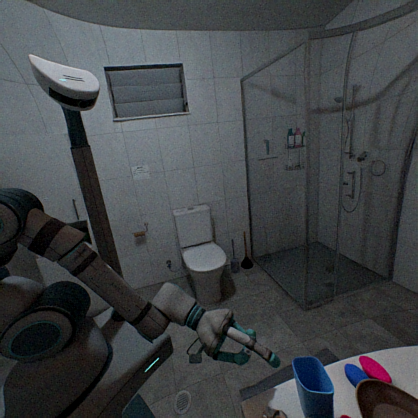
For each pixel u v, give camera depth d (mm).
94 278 494
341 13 2144
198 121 2154
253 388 1311
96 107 1887
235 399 1283
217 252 2032
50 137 1578
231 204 2471
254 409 513
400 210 1869
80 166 605
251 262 2551
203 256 1990
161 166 2159
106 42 1798
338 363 588
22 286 504
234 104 2211
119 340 657
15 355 481
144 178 2141
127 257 2286
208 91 2113
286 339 1608
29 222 446
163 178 2193
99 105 1890
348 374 552
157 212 2261
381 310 1775
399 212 1873
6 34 1683
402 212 1872
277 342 1593
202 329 546
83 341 548
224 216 2483
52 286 545
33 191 1630
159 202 2240
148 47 1884
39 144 1570
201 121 2162
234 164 2365
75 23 1736
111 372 567
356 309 1794
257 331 1707
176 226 2190
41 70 490
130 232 2232
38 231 450
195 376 1423
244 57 2125
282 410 510
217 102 2160
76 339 537
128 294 533
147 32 1857
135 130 2020
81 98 529
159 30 1877
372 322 1678
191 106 2103
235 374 1407
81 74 554
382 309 1783
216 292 2031
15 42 1694
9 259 490
